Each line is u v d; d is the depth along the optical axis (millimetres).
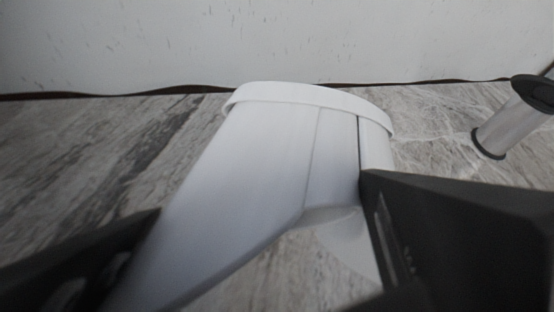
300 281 161
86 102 258
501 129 291
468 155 302
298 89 112
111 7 221
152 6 237
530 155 327
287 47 309
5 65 232
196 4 249
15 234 154
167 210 61
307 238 185
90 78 257
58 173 191
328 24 309
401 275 52
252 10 260
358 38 343
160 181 201
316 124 101
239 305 146
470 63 475
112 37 237
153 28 251
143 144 228
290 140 88
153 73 283
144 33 250
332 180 82
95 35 229
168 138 239
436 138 319
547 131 389
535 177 291
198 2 248
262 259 168
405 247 53
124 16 230
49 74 250
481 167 288
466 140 328
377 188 74
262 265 165
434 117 361
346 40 339
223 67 305
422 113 364
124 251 52
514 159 313
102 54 243
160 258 51
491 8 381
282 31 290
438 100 408
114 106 261
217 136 83
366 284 167
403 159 275
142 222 57
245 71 314
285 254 173
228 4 252
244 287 153
